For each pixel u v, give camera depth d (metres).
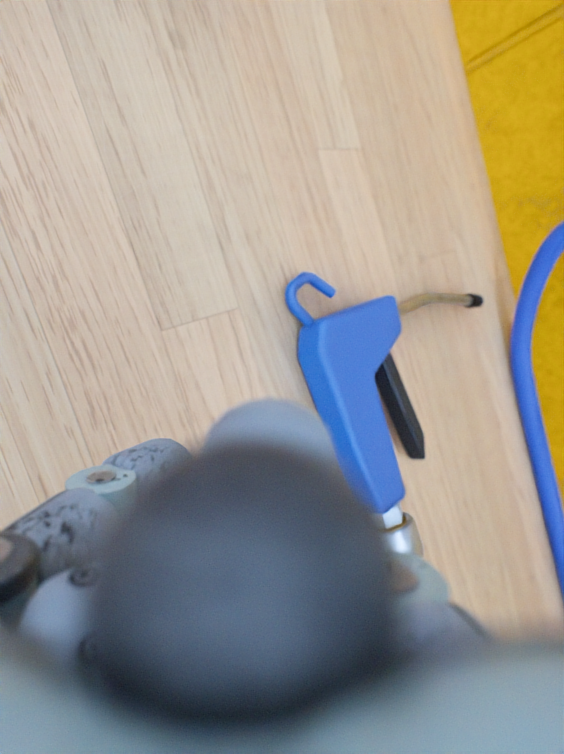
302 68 0.267
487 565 0.350
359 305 0.257
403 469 0.295
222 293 0.218
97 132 0.186
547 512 0.411
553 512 0.408
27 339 0.164
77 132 0.181
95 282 0.180
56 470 0.166
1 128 0.165
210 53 0.226
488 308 0.388
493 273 0.399
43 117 0.174
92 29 0.189
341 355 0.238
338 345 0.237
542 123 0.372
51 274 0.171
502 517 0.371
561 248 0.345
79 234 0.178
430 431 0.318
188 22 0.219
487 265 0.393
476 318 0.373
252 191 0.235
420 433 0.280
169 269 0.201
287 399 0.238
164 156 0.205
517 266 0.414
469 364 0.360
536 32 0.358
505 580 0.365
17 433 0.159
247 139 0.236
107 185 0.187
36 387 0.164
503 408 0.389
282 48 0.258
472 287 0.373
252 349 0.226
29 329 0.164
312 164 0.265
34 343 0.165
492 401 0.378
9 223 0.163
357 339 0.247
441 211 0.352
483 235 0.393
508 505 0.379
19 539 0.078
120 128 0.193
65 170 0.177
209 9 0.228
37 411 0.164
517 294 0.421
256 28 0.247
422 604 0.065
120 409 0.182
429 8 0.366
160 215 0.201
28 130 0.170
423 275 0.329
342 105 0.287
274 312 0.238
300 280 0.235
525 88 0.373
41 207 0.170
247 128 0.237
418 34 0.352
